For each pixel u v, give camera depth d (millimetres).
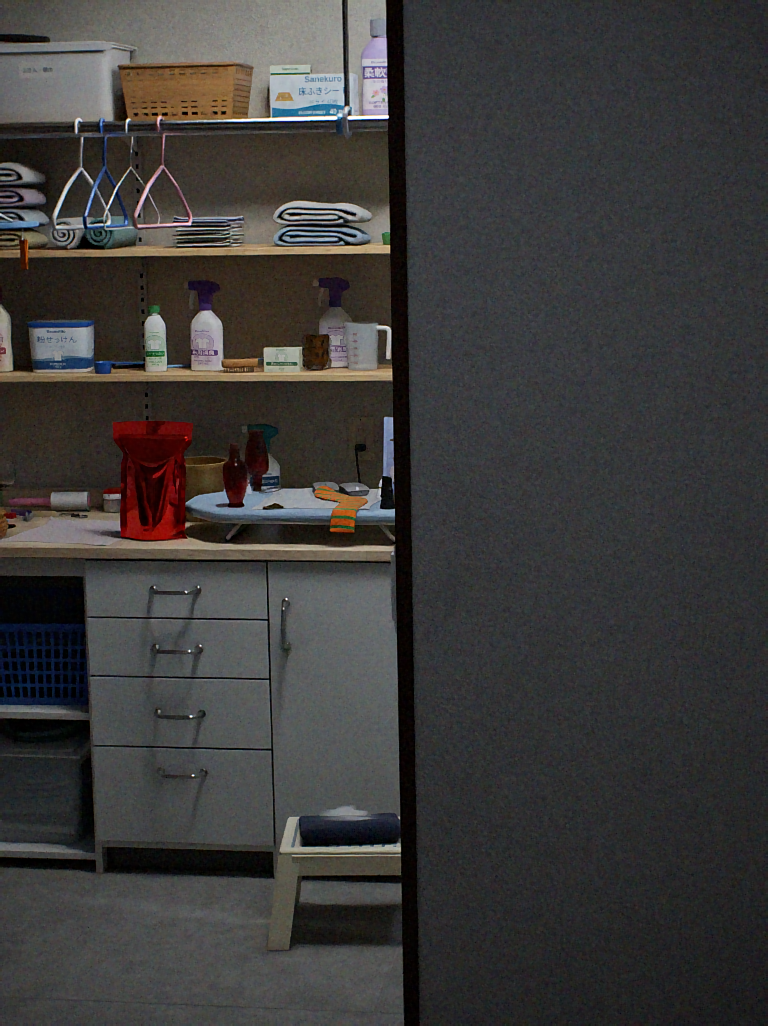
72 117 4982
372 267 5175
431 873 2645
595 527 2532
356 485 4978
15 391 5372
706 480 2501
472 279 2498
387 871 4453
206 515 4829
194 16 5126
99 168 5231
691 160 2434
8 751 5035
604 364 2493
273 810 4880
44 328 5118
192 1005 4190
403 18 2453
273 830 4885
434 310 2512
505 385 2516
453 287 2503
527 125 2455
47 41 5021
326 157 5142
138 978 4332
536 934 2639
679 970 2620
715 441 2491
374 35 4922
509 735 2596
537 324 2496
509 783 2608
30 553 4834
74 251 5014
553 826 2610
